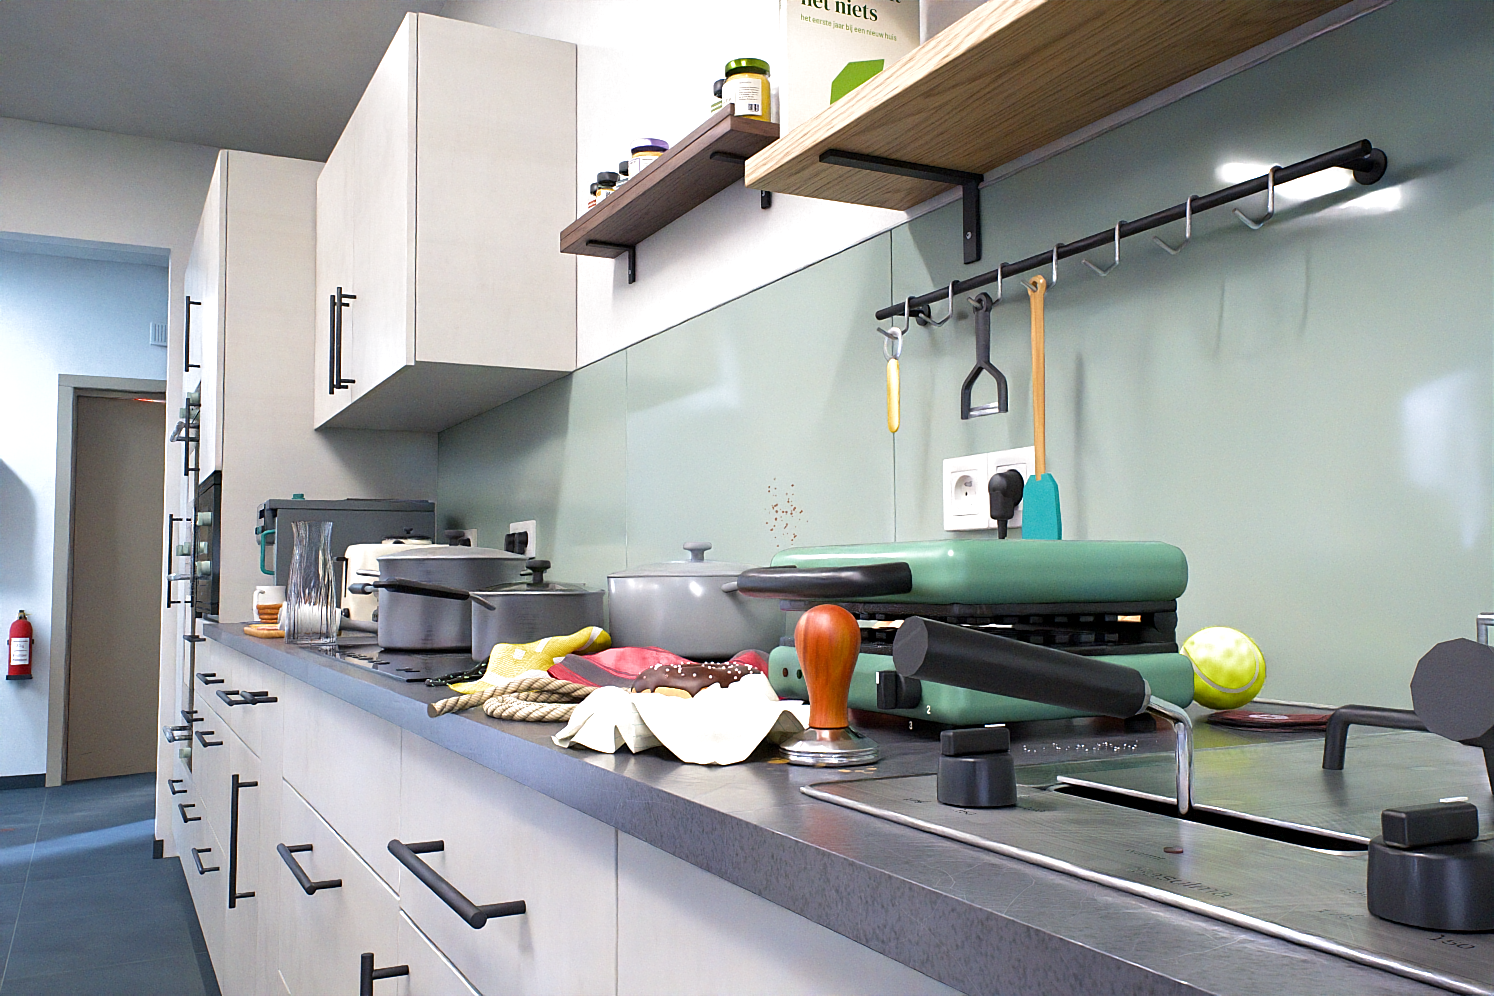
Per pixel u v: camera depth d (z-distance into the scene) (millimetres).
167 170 4940
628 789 683
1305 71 1049
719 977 625
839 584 818
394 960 1284
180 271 4938
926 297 1434
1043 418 1212
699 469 2088
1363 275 995
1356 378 998
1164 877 436
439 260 2546
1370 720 639
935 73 1150
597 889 778
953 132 1302
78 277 6721
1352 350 1002
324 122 4758
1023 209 1364
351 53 4142
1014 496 1337
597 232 2289
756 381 1912
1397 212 971
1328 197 1026
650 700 758
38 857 4824
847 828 540
